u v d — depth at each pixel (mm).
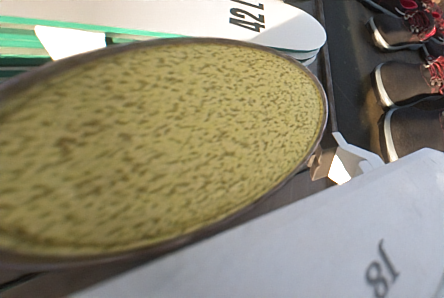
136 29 72
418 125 216
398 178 61
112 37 69
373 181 55
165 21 80
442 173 73
